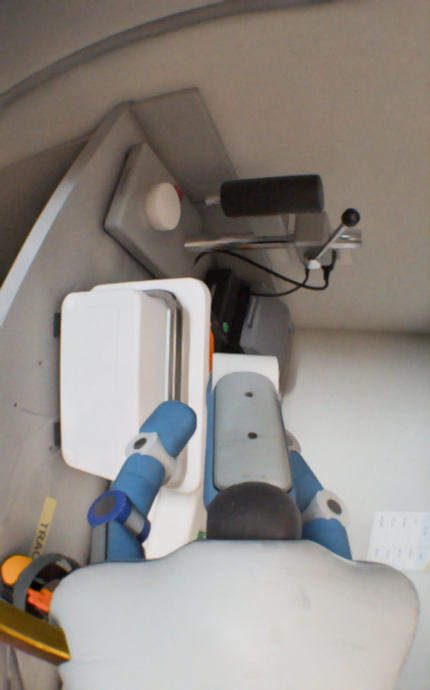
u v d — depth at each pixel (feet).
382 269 2.443
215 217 2.297
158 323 1.311
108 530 0.441
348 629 0.184
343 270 2.556
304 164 1.893
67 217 1.432
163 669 0.174
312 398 3.021
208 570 0.205
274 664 0.165
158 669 0.174
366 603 0.203
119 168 1.686
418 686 1.745
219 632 0.179
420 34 1.007
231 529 0.232
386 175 1.797
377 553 2.360
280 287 2.886
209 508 0.253
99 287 1.527
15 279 1.283
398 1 0.938
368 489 2.587
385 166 1.748
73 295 1.381
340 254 2.406
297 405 3.037
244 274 2.725
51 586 1.122
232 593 0.192
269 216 1.659
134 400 1.247
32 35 1.283
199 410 1.312
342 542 0.428
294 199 1.499
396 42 1.070
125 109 1.664
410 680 1.783
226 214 1.650
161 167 1.805
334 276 2.633
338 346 3.135
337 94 1.456
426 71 1.140
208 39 1.318
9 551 1.196
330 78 1.384
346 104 1.493
